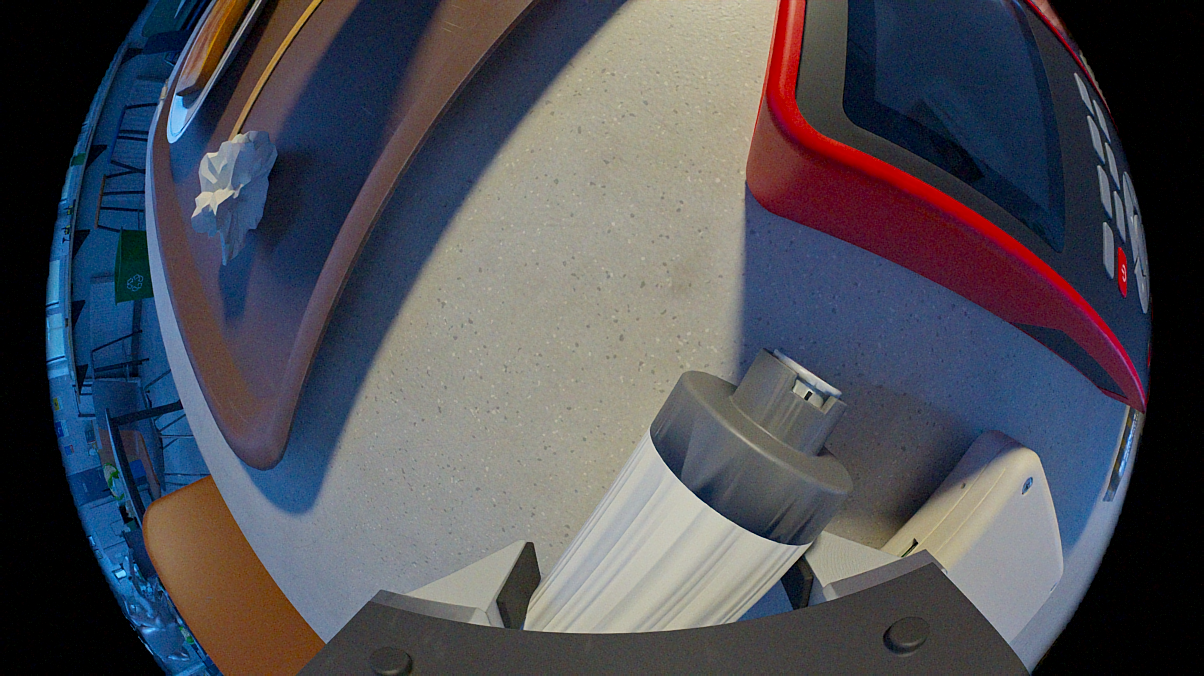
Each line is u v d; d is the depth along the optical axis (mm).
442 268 115
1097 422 59
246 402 141
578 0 99
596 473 109
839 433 93
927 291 84
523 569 90
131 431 1074
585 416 108
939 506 73
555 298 108
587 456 109
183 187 167
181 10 338
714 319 99
